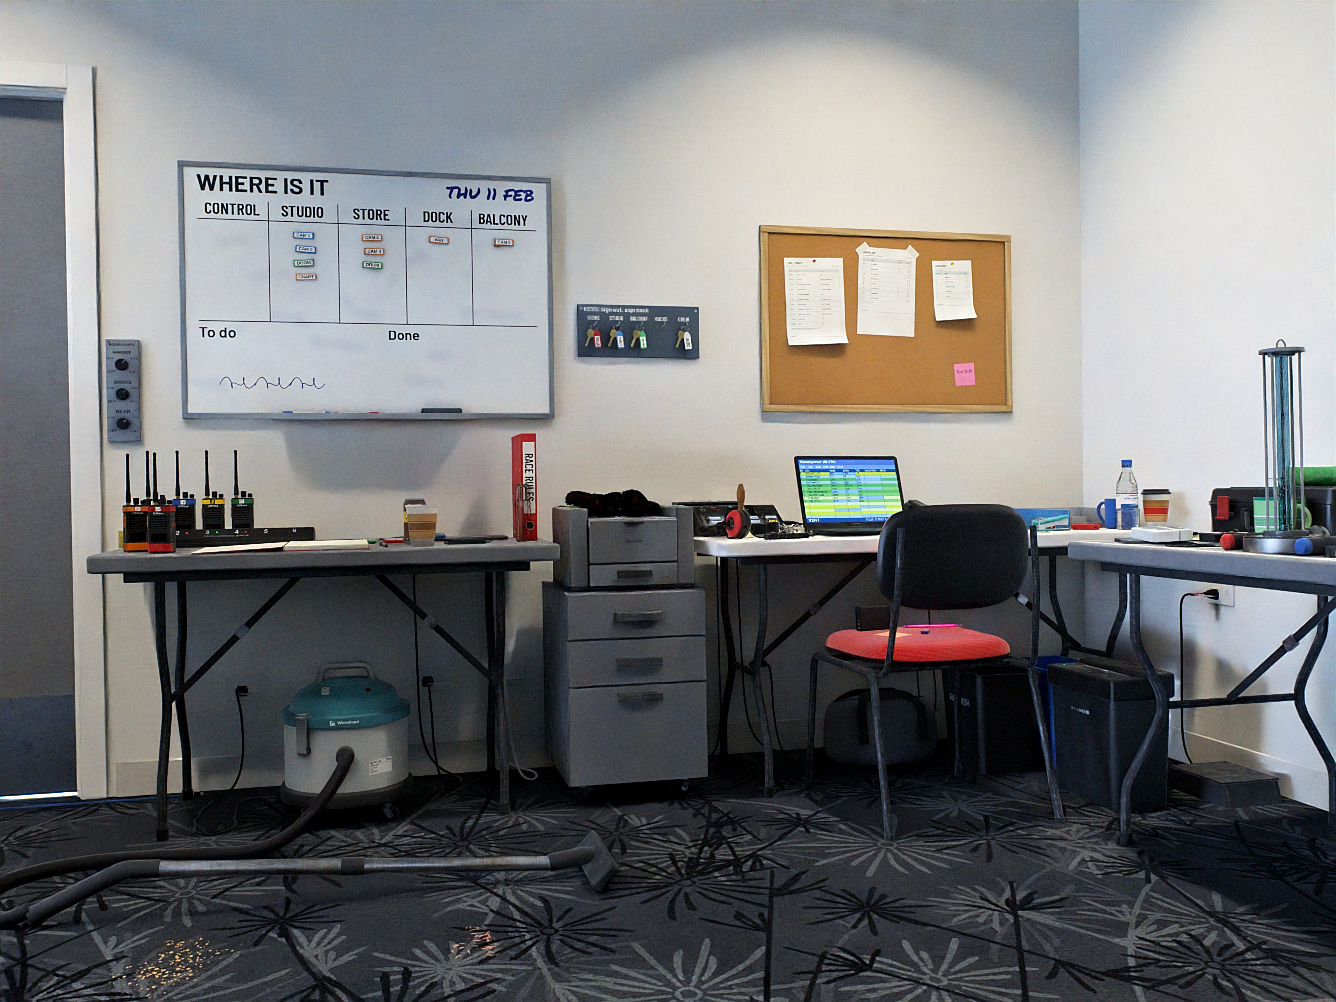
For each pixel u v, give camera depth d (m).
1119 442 4.068
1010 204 4.202
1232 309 3.521
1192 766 3.426
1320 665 3.214
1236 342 3.507
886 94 4.087
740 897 2.582
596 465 3.856
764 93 3.982
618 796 3.437
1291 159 3.285
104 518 3.506
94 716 3.490
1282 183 3.319
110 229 3.503
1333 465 2.943
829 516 3.721
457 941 2.354
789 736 4.009
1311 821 3.091
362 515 3.682
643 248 3.887
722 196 3.950
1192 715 3.725
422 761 3.720
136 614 3.529
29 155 3.499
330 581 3.660
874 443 4.087
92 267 3.479
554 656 3.527
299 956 2.289
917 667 3.191
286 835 2.909
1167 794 3.375
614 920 2.456
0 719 3.492
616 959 2.253
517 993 2.108
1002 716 3.617
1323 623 3.043
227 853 2.879
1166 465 3.828
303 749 3.120
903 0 4.099
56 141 3.516
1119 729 3.195
